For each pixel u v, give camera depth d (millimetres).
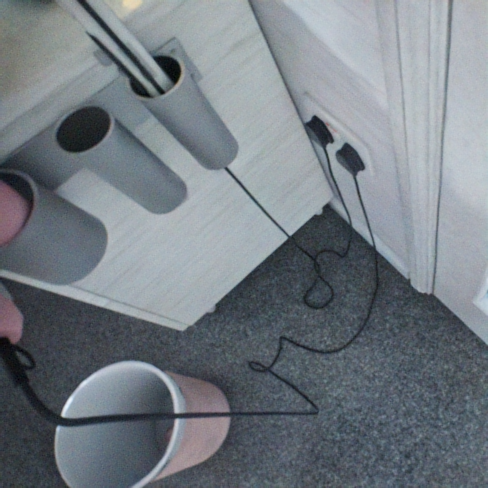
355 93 537
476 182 464
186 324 989
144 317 855
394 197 732
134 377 884
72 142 500
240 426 1008
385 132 554
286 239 1174
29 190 501
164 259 782
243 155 755
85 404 819
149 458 943
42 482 992
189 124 539
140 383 919
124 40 431
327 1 424
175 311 916
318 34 494
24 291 1168
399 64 370
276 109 740
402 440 975
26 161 492
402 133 467
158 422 1018
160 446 999
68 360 1091
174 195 600
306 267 1141
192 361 1070
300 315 1095
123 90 521
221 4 545
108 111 484
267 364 1056
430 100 396
